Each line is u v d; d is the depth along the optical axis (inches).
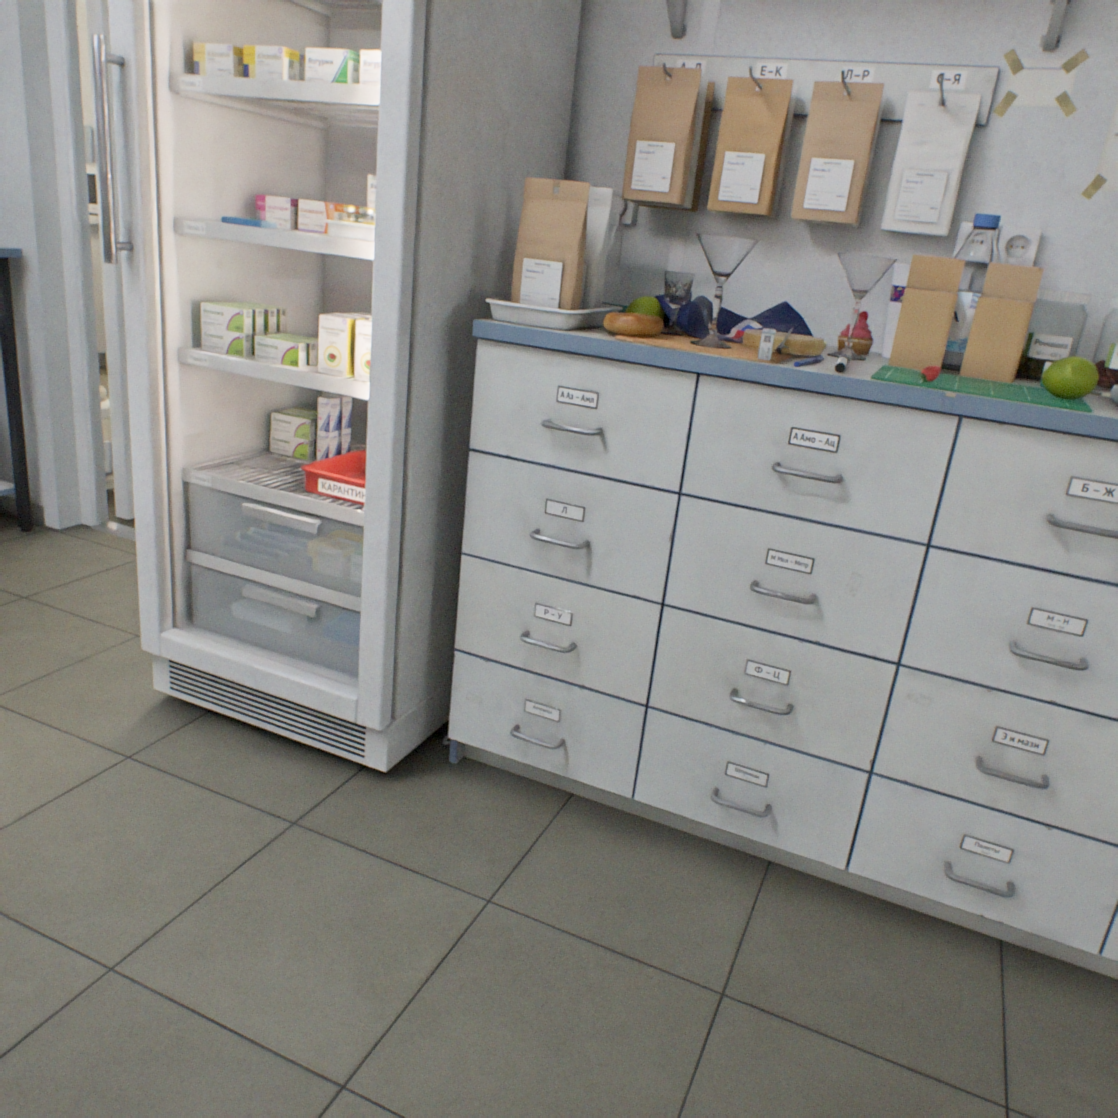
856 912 63.00
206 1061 46.88
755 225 72.90
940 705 57.34
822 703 60.38
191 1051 47.33
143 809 65.26
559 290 62.14
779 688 61.29
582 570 64.81
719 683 62.94
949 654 56.29
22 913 54.91
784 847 64.32
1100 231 64.01
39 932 53.67
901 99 66.09
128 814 64.56
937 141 64.56
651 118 67.79
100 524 117.45
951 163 64.32
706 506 59.92
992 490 52.85
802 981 56.45
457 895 60.38
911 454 54.07
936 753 58.25
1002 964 59.72
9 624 89.63
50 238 105.23
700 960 57.20
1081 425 49.68
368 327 64.81
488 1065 48.43
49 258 105.67
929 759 58.53
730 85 67.44
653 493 61.14
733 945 58.74
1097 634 52.68
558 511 64.23
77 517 117.20
